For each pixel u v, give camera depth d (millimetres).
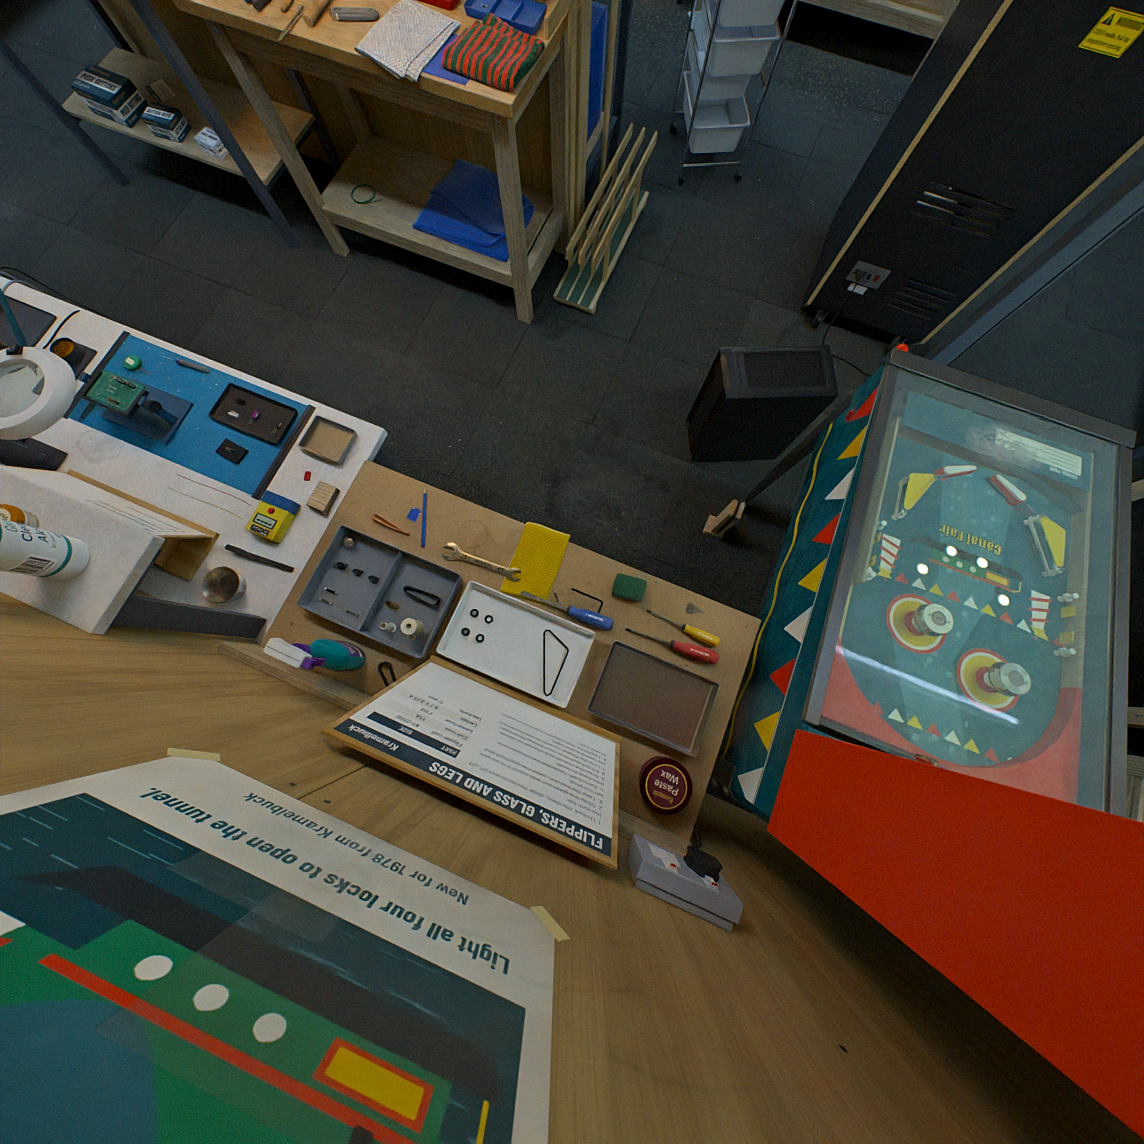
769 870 931
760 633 1074
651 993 374
